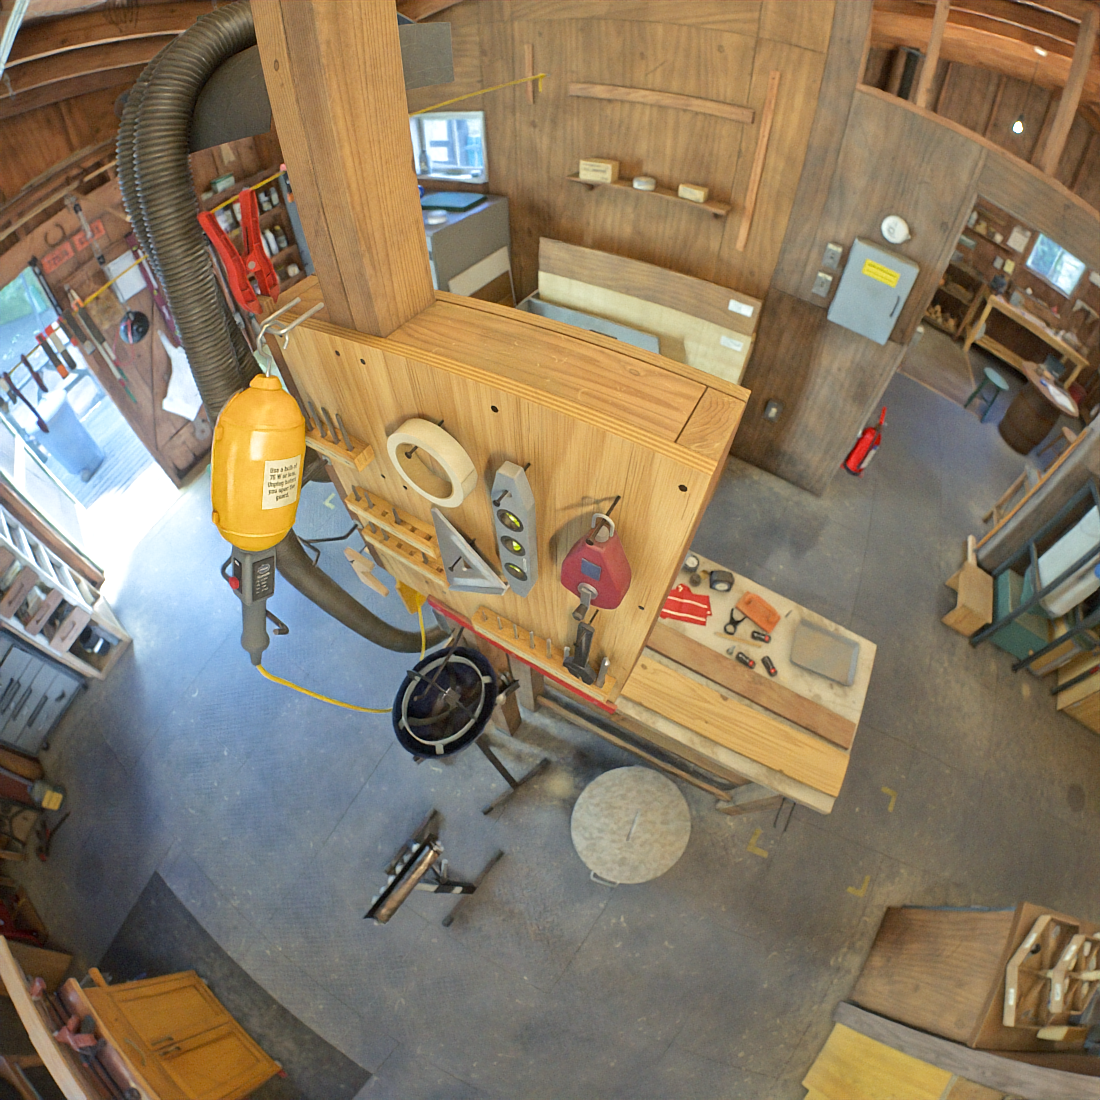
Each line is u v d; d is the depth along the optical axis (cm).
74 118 103.2
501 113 196.6
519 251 269.7
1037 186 91.0
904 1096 66.4
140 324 192.8
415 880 123.8
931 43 76.0
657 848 143.9
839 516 282.8
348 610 109.2
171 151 30.8
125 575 260.1
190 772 196.7
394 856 184.2
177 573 261.3
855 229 161.2
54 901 139.0
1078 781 171.1
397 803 197.4
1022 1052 49.3
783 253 191.1
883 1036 97.5
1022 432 311.6
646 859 142.2
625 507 43.9
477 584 69.2
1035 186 91.7
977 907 107.1
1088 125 149.8
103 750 196.0
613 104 170.2
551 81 171.1
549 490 48.3
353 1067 125.3
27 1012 50.1
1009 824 168.8
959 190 117.3
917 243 147.5
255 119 28.7
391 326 46.4
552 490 48.0
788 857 179.9
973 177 108.9
